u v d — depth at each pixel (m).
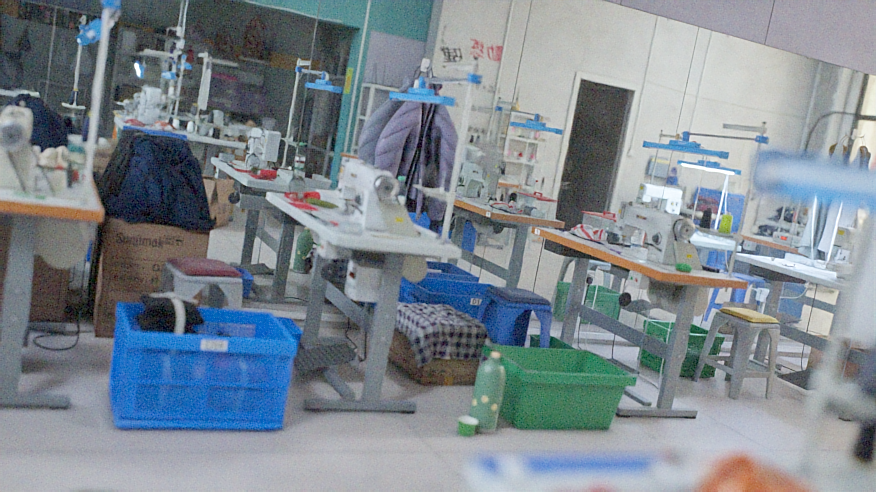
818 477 1.483
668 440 3.968
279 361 3.186
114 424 3.035
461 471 3.176
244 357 3.128
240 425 3.161
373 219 3.586
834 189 1.172
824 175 1.181
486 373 3.590
